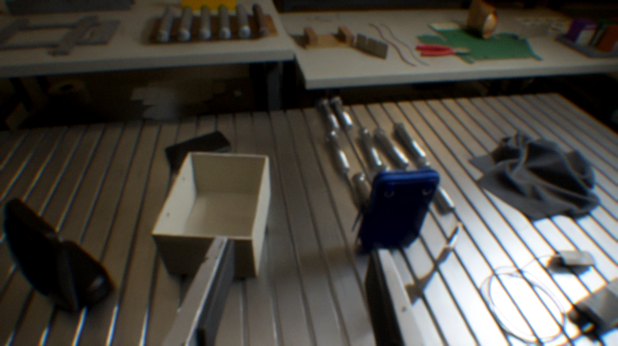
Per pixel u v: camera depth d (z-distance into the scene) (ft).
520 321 1.796
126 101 7.029
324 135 2.950
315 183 2.567
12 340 1.665
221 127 3.092
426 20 5.224
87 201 2.366
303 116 3.342
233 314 1.791
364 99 7.337
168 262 1.891
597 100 5.555
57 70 3.057
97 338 1.673
